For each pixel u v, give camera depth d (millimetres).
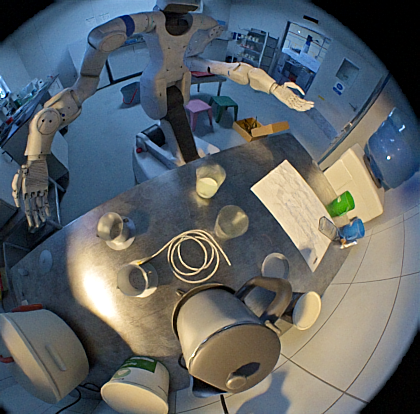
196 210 407
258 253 375
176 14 130
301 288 342
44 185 284
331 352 121
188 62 479
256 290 347
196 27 208
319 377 88
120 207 409
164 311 334
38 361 109
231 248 379
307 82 2241
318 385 71
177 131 699
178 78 463
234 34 1460
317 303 239
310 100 1585
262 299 340
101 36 128
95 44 151
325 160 706
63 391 106
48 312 274
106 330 313
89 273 356
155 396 155
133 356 290
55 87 1066
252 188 427
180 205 411
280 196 422
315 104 1537
